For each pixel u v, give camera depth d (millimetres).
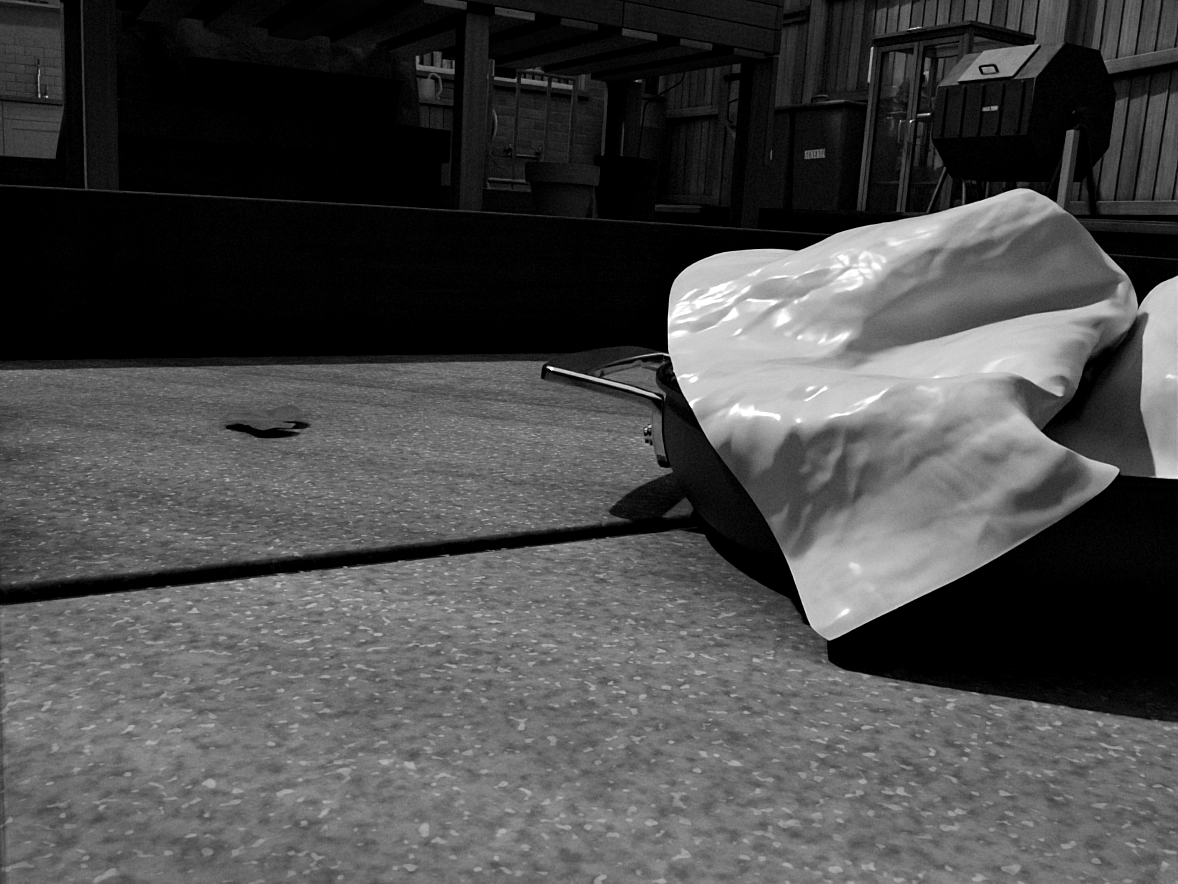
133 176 2760
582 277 1178
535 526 498
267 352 1067
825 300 466
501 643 361
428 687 323
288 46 3808
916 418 360
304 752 280
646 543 485
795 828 258
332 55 3870
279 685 318
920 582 347
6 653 327
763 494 392
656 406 504
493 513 516
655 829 254
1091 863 249
